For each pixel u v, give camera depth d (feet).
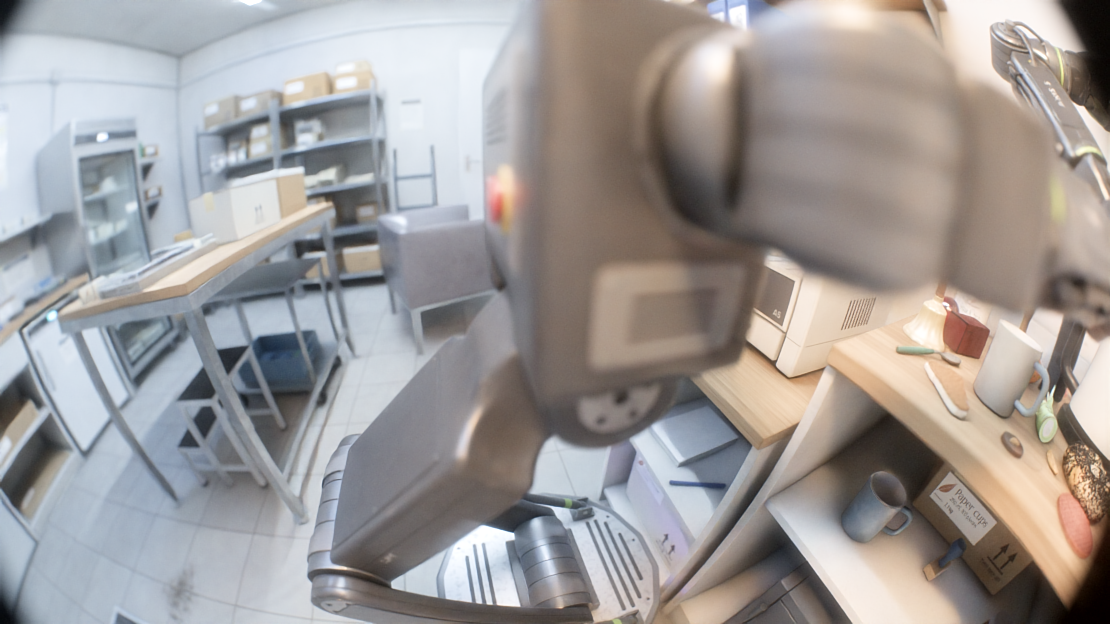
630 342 0.637
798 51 0.207
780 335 1.669
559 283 0.554
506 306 1.107
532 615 1.365
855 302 1.492
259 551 2.423
